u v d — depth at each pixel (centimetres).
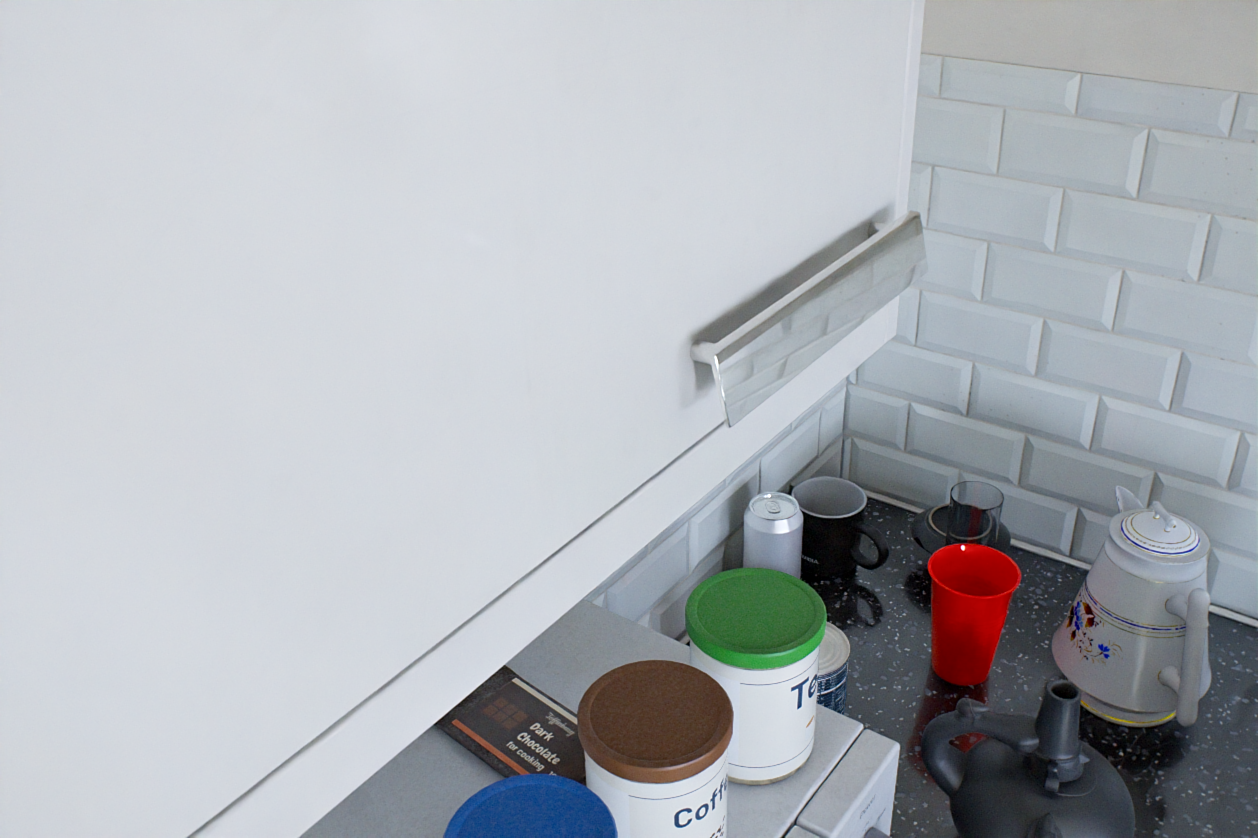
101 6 29.3
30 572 32.0
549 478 50.8
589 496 53.8
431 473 44.4
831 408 153.8
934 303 143.8
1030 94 126.3
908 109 70.9
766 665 77.6
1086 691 121.2
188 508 35.7
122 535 34.1
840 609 140.8
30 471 31.2
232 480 36.8
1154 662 117.1
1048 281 133.9
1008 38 126.0
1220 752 119.0
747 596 82.9
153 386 33.6
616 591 121.4
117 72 30.1
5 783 33.1
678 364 57.0
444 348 43.1
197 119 32.4
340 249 37.8
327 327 38.3
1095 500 141.8
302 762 43.0
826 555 144.6
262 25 33.2
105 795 36.1
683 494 61.0
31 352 30.3
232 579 37.9
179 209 32.7
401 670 46.3
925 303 144.7
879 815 87.8
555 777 68.7
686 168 52.9
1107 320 131.9
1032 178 130.3
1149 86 119.0
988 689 128.1
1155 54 118.0
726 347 55.7
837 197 66.2
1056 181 128.8
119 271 31.7
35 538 31.8
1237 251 120.4
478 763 86.5
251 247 35.0
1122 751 119.6
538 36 42.6
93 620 34.0
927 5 129.8
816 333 62.0
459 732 87.9
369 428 41.1
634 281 52.0
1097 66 121.8
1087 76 122.3
